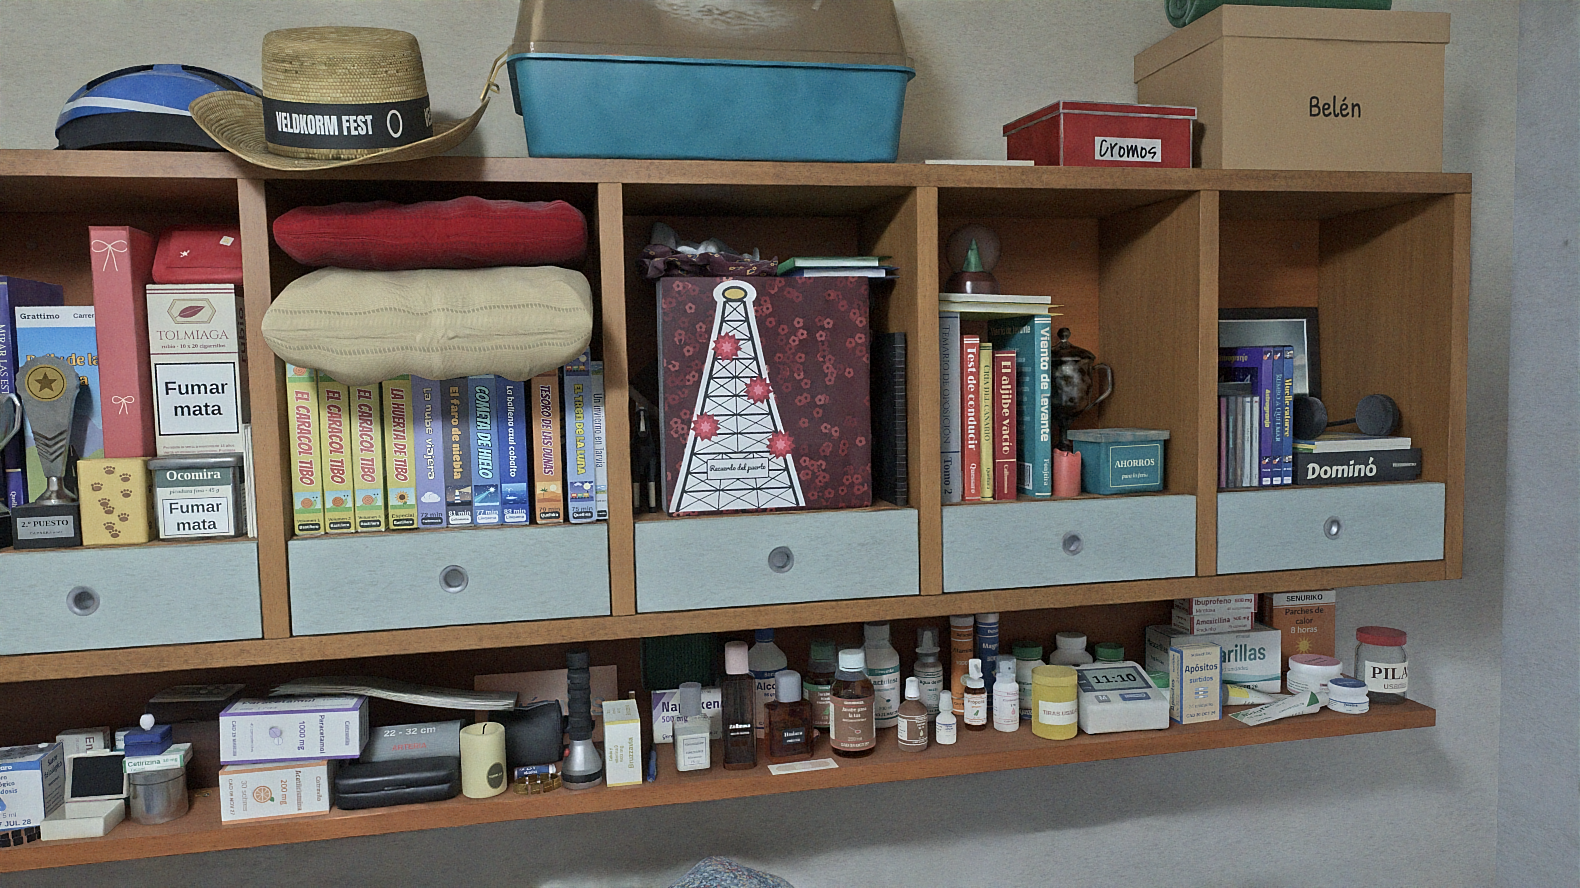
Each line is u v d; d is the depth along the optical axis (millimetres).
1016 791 1666
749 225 1518
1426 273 1492
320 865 1465
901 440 1344
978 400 1372
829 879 1614
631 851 1550
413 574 1206
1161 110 1378
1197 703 1501
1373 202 1513
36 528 1155
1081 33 1604
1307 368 1695
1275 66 1406
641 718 1520
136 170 1121
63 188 1178
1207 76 1430
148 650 1154
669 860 1562
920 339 1304
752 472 1306
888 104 1261
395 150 1049
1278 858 1769
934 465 1319
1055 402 1545
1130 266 1538
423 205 1142
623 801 1309
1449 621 1804
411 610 1208
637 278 1491
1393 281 1551
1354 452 1479
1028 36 1588
